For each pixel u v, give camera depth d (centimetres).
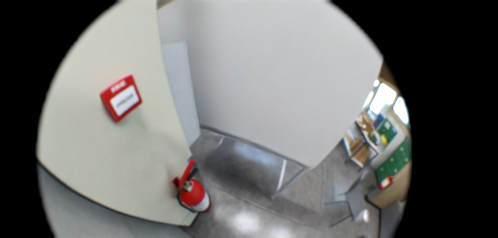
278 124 57.7
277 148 70.9
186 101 45.0
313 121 44.2
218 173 161.7
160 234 55.8
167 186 52.7
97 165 17.5
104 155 19.2
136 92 18.7
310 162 63.2
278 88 42.8
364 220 68.0
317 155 56.2
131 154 28.4
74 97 6.1
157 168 42.1
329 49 15.9
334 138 41.9
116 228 25.5
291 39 22.2
